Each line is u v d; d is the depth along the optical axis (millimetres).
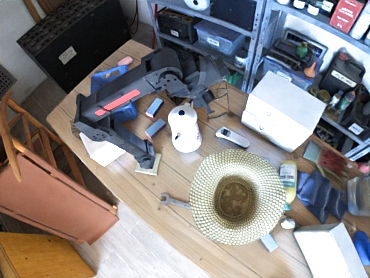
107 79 1025
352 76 1093
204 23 1501
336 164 730
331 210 678
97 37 1903
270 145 846
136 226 1505
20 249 950
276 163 812
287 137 743
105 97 424
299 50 1201
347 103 1164
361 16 660
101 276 1370
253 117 795
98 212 1418
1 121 830
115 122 567
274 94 694
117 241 1471
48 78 2306
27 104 2180
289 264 653
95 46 1954
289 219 701
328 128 1614
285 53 1274
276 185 686
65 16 1670
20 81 2034
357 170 750
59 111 1056
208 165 744
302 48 1183
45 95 2188
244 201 767
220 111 936
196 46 1686
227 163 743
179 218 772
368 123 1200
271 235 706
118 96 420
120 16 1951
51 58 1637
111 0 1741
